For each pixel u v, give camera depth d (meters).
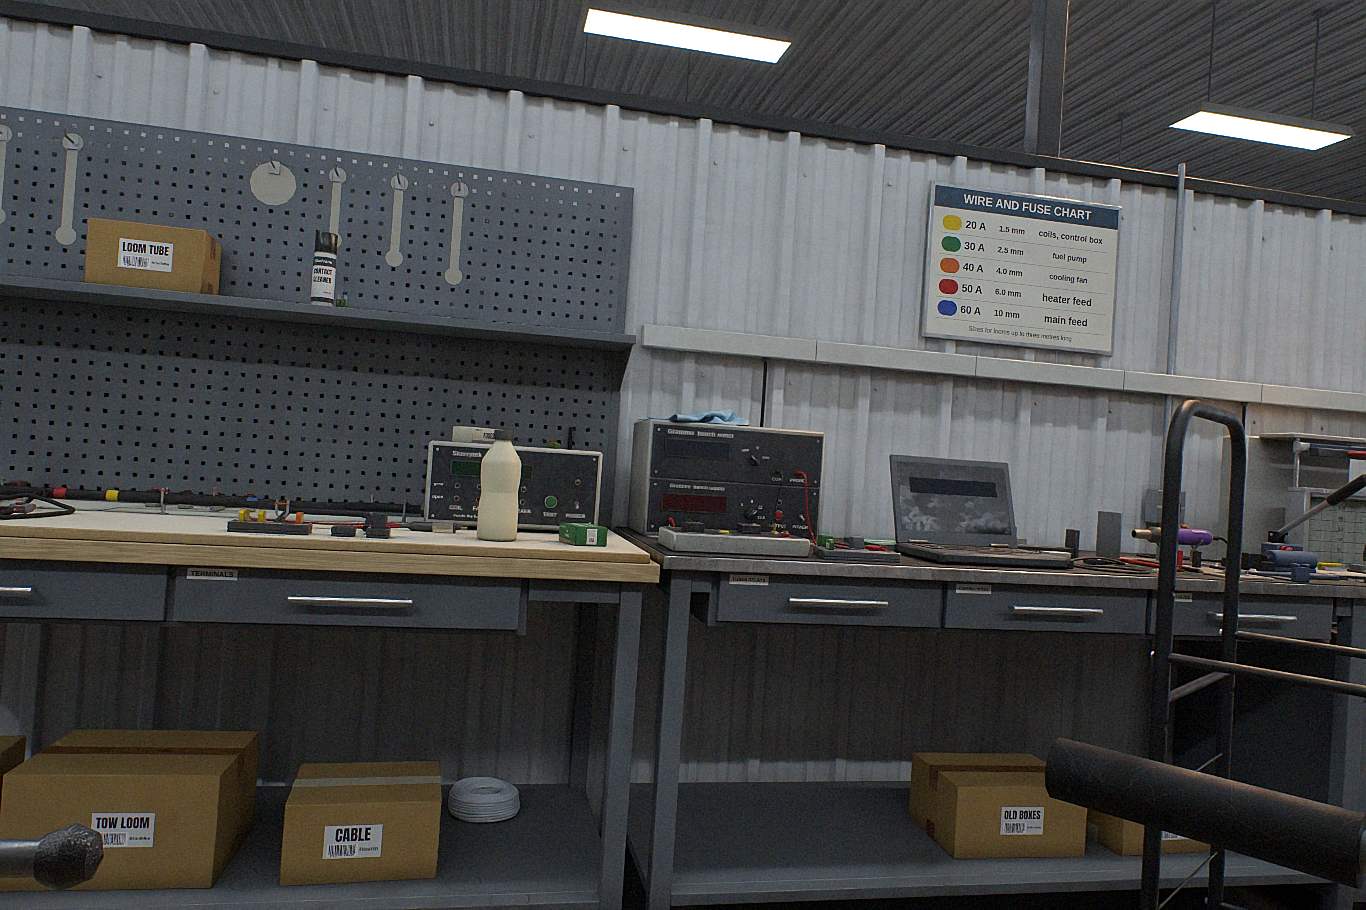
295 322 2.422
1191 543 2.655
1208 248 3.064
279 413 2.413
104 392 2.327
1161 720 1.719
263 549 1.743
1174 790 0.407
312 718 2.480
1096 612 2.134
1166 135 9.109
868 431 2.816
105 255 2.154
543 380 2.557
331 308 2.242
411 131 2.517
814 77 8.318
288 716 2.467
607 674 2.640
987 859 2.253
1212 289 3.075
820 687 2.779
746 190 2.737
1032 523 2.933
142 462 2.345
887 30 7.340
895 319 2.829
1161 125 8.886
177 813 1.846
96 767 1.859
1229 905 2.054
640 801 2.483
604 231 2.594
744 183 2.736
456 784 2.355
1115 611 2.188
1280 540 2.521
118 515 1.984
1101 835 2.397
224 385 2.386
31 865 0.233
